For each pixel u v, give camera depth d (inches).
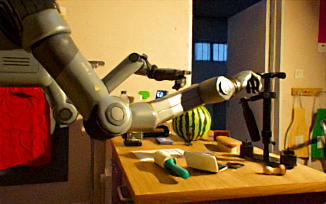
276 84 102.76
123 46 87.55
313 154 101.35
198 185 31.14
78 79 23.82
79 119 84.75
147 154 44.44
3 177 79.73
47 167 82.40
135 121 26.16
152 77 46.85
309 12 103.34
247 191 31.25
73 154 84.50
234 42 131.21
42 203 82.69
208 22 244.29
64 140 83.38
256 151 47.98
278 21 102.25
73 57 23.93
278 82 101.72
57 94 41.62
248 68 118.37
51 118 82.44
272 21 105.51
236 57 129.03
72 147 84.40
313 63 104.10
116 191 54.58
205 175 34.63
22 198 81.41
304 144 101.88
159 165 38.59
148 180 32.50
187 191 29.62
